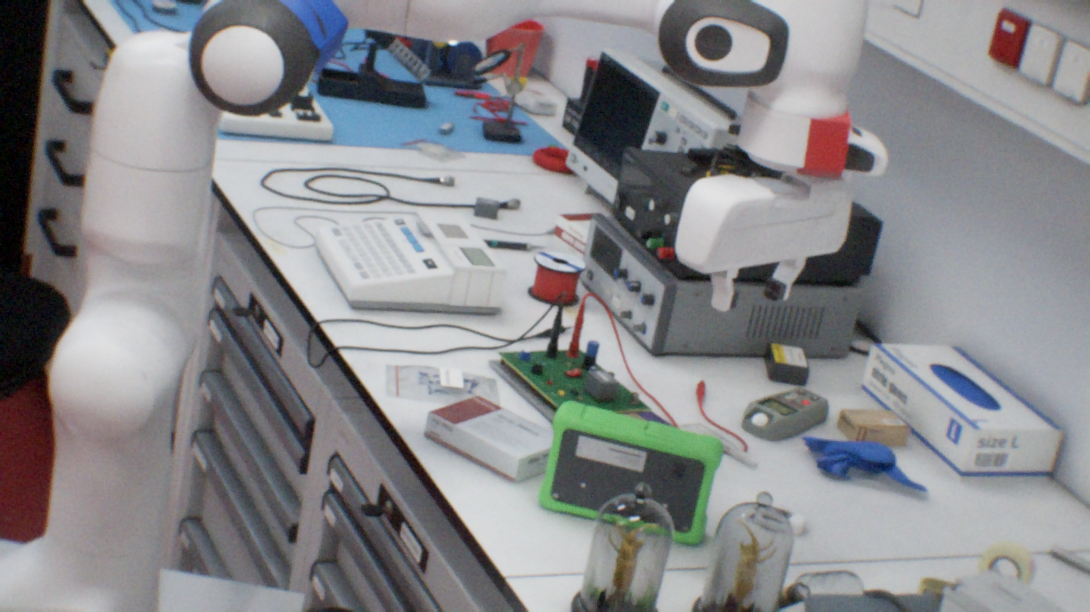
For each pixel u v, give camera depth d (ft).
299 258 8.782
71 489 6.285
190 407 10.190
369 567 7.803
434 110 11.263
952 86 7.711
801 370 8.439
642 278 8.544
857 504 7.486
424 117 11.100
